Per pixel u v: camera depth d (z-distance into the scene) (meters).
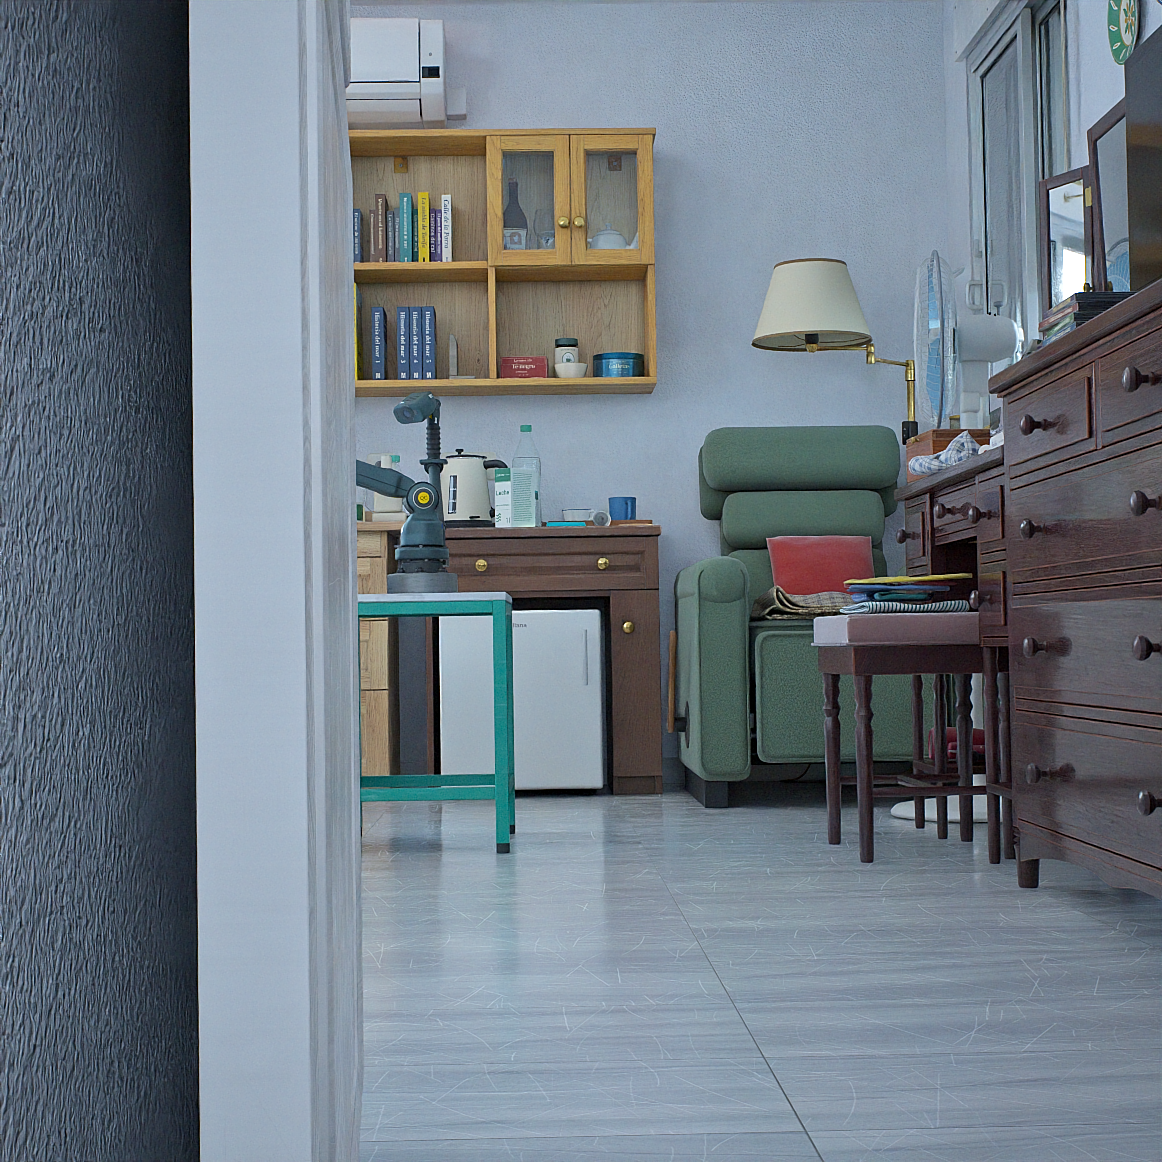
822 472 5.617
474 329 5.872
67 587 0.899
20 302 0.823
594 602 5.864
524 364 5.693
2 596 0.788
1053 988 2.341
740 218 5.915
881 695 4.856
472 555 5.408
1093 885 3.295
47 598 0.861
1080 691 2.863
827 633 3.892
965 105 5.669
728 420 5.893
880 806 4.908
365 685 5.380
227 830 0.716
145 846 1.071
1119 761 2.678
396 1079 1.907
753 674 4.959
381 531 5.413
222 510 0.720
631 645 5.407
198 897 0.714
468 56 5.908
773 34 5.937
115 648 1.001
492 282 5.656
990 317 4.608
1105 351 2.737
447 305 5.872
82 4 0.948
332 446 1.104
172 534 1.167
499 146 5.650
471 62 5.908
